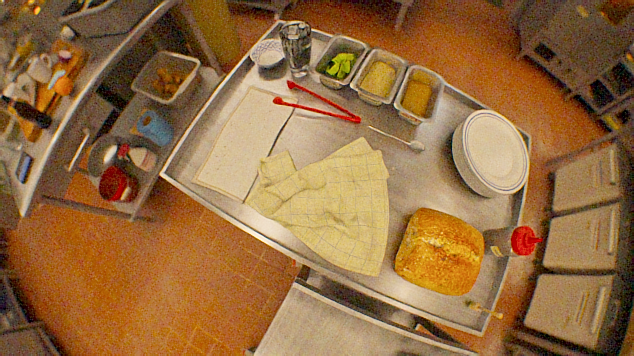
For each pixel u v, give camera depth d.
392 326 0.401
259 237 0.459
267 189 0.490
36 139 0.506
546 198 1.332
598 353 0.561
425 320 0.636
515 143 0.476
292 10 1.864
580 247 0.820
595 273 0.700
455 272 0.367
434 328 0.566
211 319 1.163
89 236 1.289
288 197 0.493
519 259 1.217
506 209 0.493
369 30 1.773
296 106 0.549
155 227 1.321
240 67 0.593
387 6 1.890
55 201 0.594
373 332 0.417
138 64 1.287
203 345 1.112
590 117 1.531
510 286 1.169
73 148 0.603
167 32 1.366
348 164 0.519
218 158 0.531
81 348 1.008
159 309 1.166
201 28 1.285
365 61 0.540
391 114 0.568
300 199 0.485
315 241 0.482
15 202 0.461
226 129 0.551
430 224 0.413
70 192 1.391
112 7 0.491
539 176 1.386
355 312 0.412
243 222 0.497
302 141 0.549
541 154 1.439
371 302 0.735
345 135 0.552
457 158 0.503
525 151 0.464
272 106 0.569
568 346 0.819
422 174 0.523
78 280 1.183
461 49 1.736
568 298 0.749
